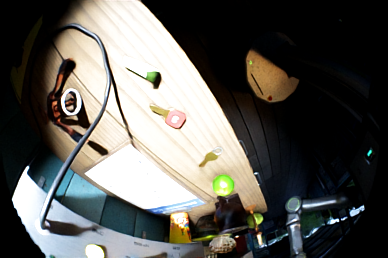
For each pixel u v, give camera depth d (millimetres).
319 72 351
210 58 869
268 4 515
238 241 963
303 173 2288
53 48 79
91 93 146
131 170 240
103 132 184
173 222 378
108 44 107
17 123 95
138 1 80
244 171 273
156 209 380
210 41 779
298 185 2776
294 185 2670
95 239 79
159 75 141
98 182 274
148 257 116
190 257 174
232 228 248
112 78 135
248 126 1271
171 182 271
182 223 373
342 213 498
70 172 245
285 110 1171
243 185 317
